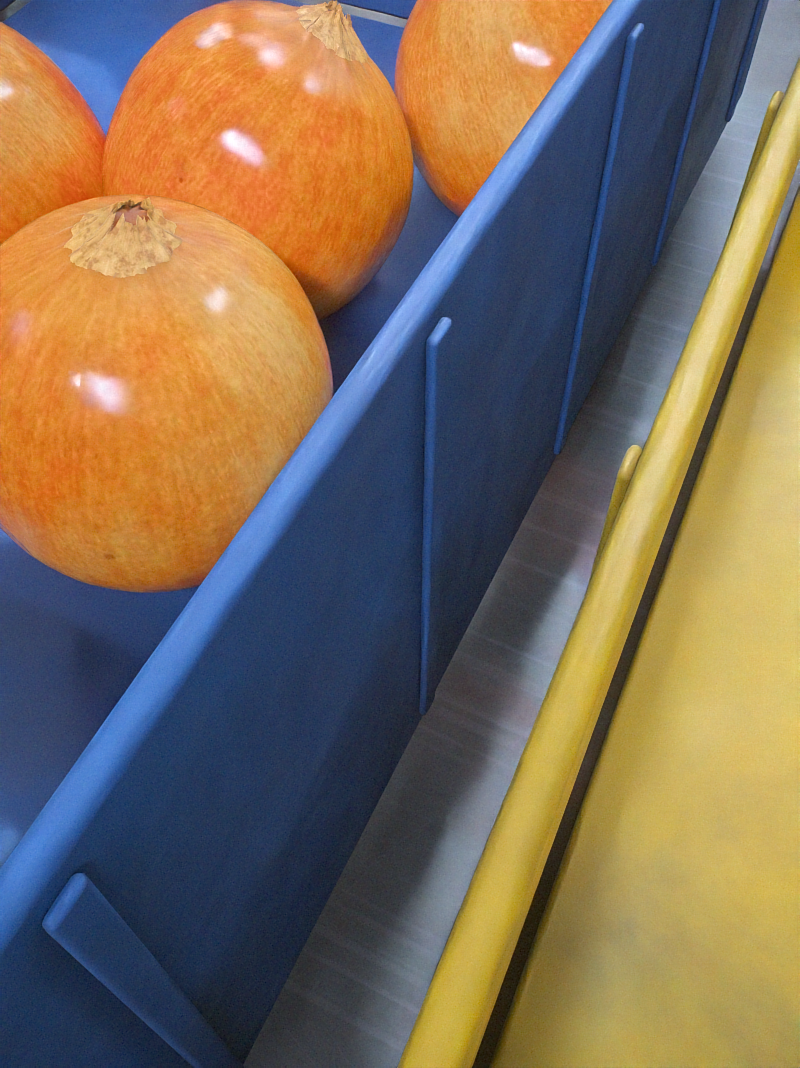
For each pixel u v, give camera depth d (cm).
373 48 41.1
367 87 26.8
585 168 19.1
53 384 19.3
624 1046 20.1
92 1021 11.7
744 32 32.9
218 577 11.2
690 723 24.0
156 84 26.0
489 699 25.7
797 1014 20.4
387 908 22.8
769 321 31.8
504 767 24.7
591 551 28.3
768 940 21.2
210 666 11.2
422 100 29.4
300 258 26.9
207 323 19.8
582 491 29.5
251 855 15.2
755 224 14.6
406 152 28.2
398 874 23.3
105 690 24.7
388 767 22.4
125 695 10.5
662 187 28.7
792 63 79.1
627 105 19.5
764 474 28.3
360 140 26.4
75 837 9.7
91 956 10.5
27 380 19.4
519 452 23.3
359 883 23.1
